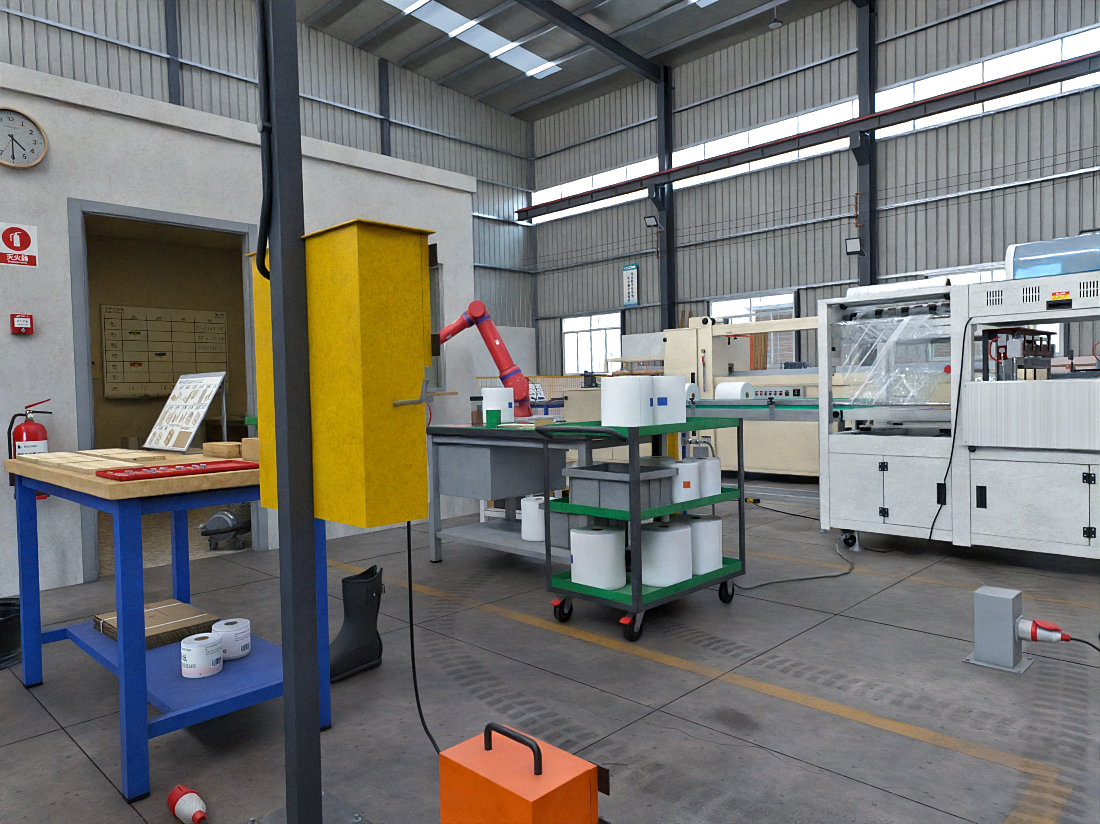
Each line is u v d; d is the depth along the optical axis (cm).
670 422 348.3
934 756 202.8
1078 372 429.7
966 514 403.8
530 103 2546.2
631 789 189.0
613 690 250.1
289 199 169.6
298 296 171.1
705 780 192.5
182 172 451.9
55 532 406.8
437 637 307.9
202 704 203.5
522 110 2621.4
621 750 209.1
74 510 412.9
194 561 461.9
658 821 175.0
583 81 2377.2
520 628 316.7
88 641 259.2
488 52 2228.9
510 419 464.3
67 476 209.1
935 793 184.9
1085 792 184.7
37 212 400.8
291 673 171.8
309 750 173.6
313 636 174.1
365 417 158.4
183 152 452.4
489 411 404.8
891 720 224.3
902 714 228.2
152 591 393.4
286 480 170.3
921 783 189.5
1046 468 378.2
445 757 146.1
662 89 2250.3
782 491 554.6
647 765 200.6
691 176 2154.7
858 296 439.5
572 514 381.6
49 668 285.5
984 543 398.7
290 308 169.8
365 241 158.3
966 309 400.2
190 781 198.9
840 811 177.8
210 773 202.7
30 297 398.6
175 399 297.4
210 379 282.2
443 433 425.5
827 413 455.0
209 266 814.7
